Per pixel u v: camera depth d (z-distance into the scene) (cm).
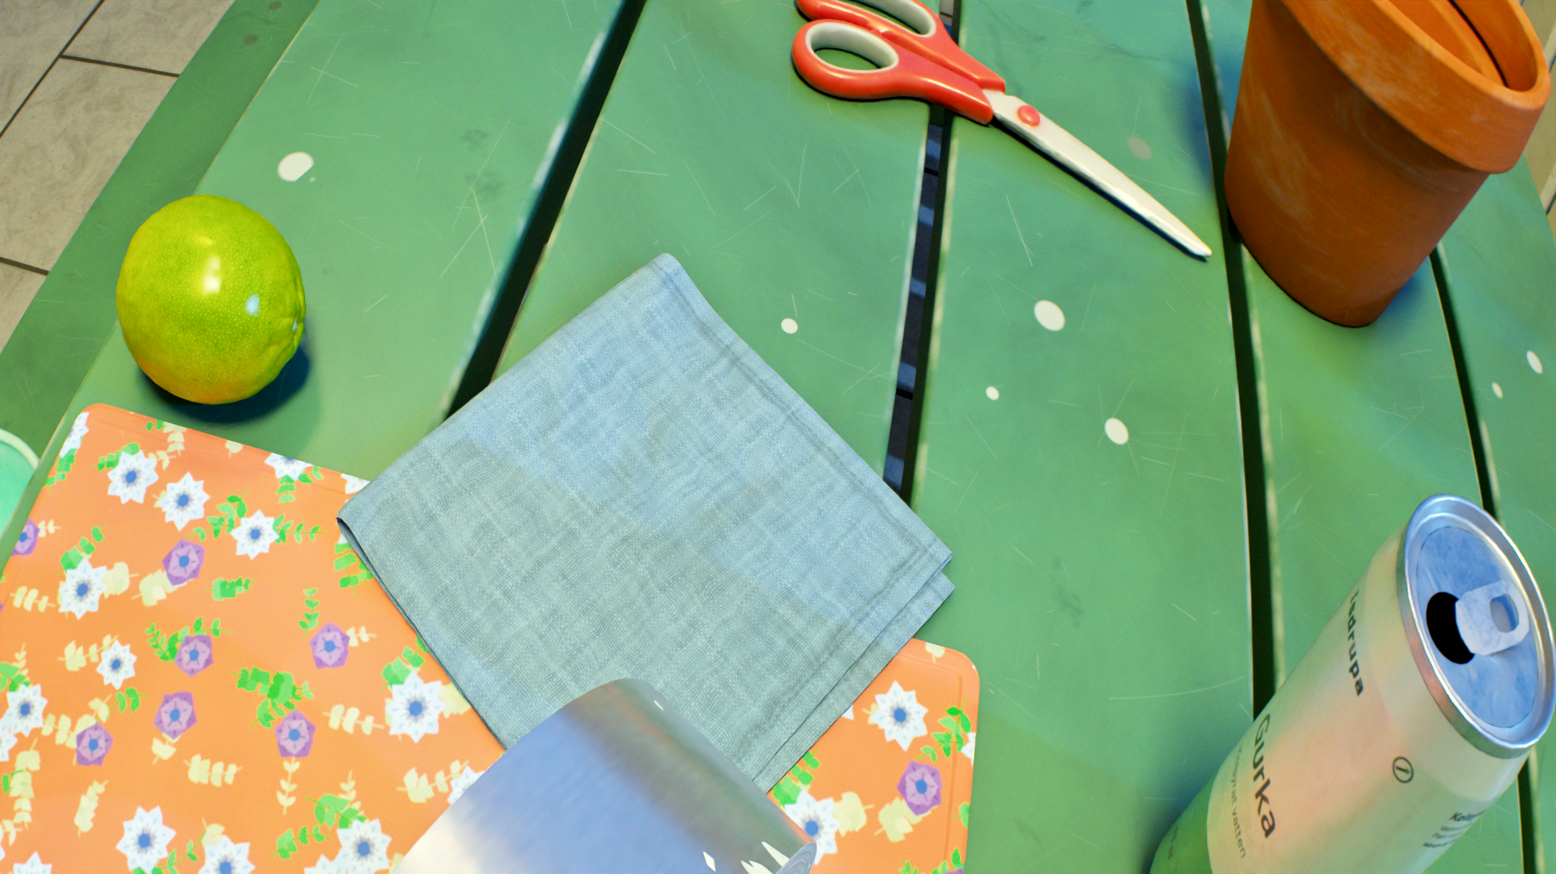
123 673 33.8
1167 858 29.4
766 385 39.5
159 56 164.7
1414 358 43.1
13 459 67.3
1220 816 26.4
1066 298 43.0
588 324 39.8
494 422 37.8
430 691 34.0
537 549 35.9
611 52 51.5
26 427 75.3
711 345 40.3
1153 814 32.7
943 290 42.8
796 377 40.3
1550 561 37.9
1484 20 37.2
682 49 49.2
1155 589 36.6
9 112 159.1
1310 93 37.5
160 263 34.9
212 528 36.4
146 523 36.4
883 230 44.1
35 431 75.1
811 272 42.8
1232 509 38.4
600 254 42.8
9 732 32.6
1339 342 43.1
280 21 97.5
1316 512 38.5
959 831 32.3
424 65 48.1
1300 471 39.4
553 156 45.8
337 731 33.3
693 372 39.7
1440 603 22.5
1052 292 43.1
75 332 79.5
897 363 41.0
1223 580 36.9
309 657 34.4
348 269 42.2
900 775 33.1
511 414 38.0
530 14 50.1
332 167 44.9
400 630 34.9
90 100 159.9
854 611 35.2
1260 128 41.8
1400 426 41.0
